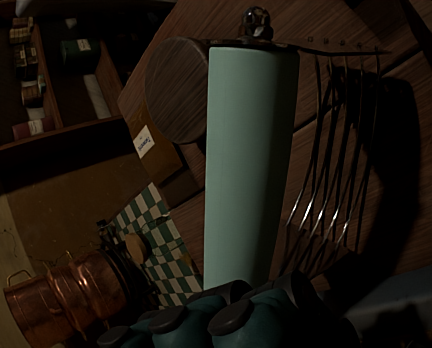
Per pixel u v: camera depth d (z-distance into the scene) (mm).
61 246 984
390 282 168
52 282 689
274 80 76
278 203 97
